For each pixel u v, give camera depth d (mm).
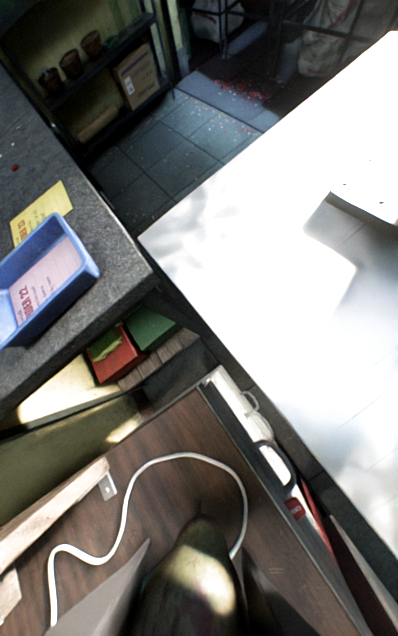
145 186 1353
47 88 1132
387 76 162
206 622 68
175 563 86
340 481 106
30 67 1099
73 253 203
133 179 1409
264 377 131
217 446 163
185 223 180
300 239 147
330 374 120
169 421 179
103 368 689
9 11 864
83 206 231
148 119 1561
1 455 350
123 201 1375
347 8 921
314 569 127
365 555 621
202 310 154
